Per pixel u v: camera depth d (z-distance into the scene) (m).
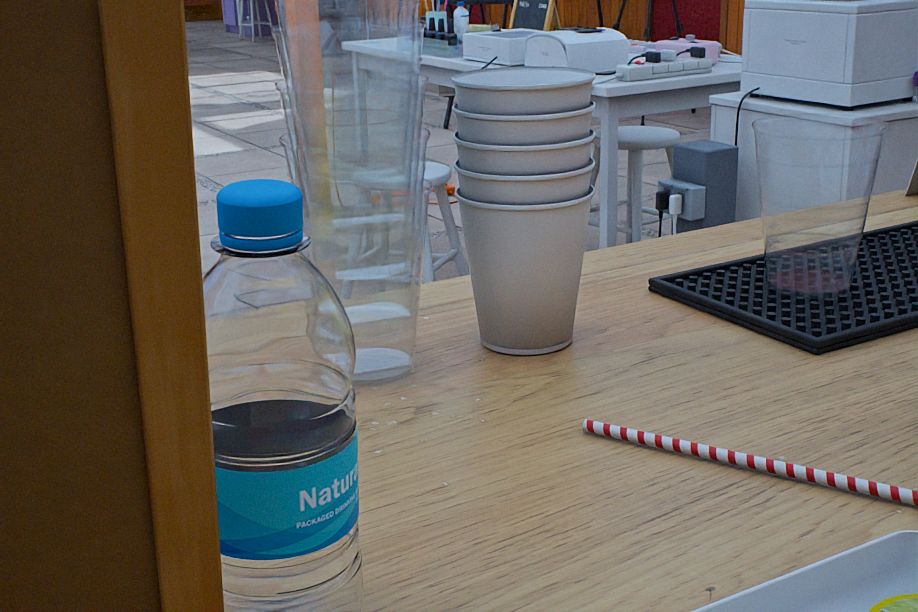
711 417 0.585
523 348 0.672
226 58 10.617
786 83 2.707
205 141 6.551
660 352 0.674
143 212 0.279
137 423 0.314
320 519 0.368
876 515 0.486
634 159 3.769
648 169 5.481
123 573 0.339
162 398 0.308
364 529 0.488
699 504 0.500
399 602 0.435
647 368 0.650
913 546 0.434
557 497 0.509
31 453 0.307
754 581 0.441
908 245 0.843
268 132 6.772
